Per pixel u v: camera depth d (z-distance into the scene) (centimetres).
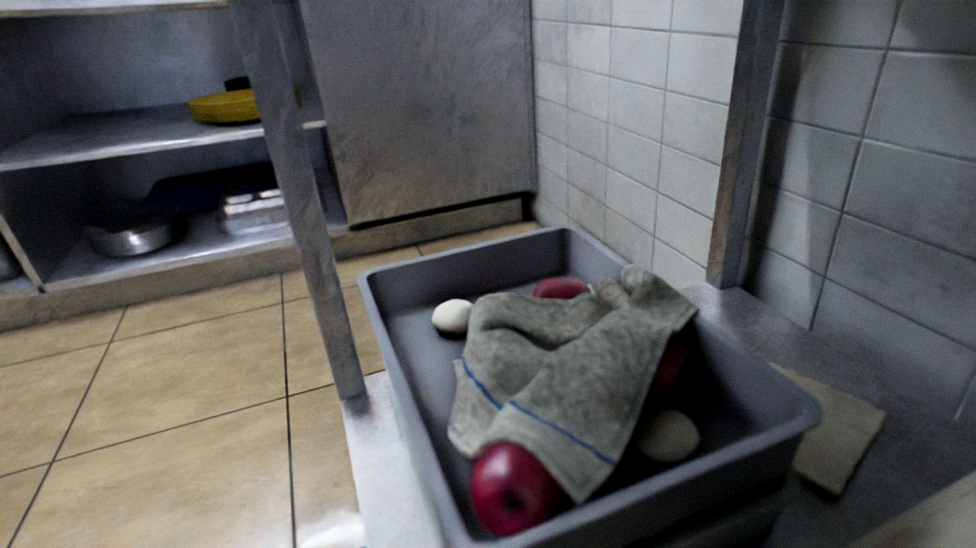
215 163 189.7
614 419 46.7
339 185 147.8
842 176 70.5
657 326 53.7
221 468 92.1
